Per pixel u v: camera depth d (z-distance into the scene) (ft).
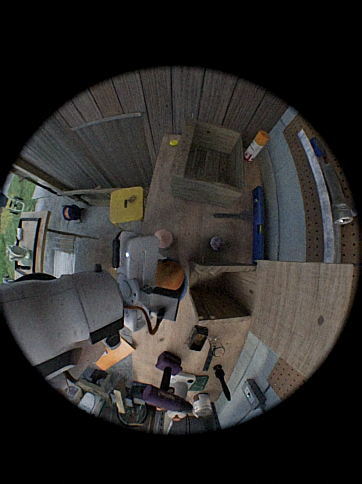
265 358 0.952
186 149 1.049
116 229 4.478
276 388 0.546
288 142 0.810
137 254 0.542
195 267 1.004
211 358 1.372
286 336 0.379
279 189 1.205
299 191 0.879
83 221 4.490
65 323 0.218
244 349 1.410
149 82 0.708
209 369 1.421
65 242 3.428
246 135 1.376
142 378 1.406
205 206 1.523
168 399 0.700
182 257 1.495
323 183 0.410
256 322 0.617
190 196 1.424
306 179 0.711
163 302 0.455
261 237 1.338
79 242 4.452
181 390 1.151
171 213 1.517
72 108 0.821
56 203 4.532
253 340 1.299
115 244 0.465
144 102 1.024
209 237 1.506
